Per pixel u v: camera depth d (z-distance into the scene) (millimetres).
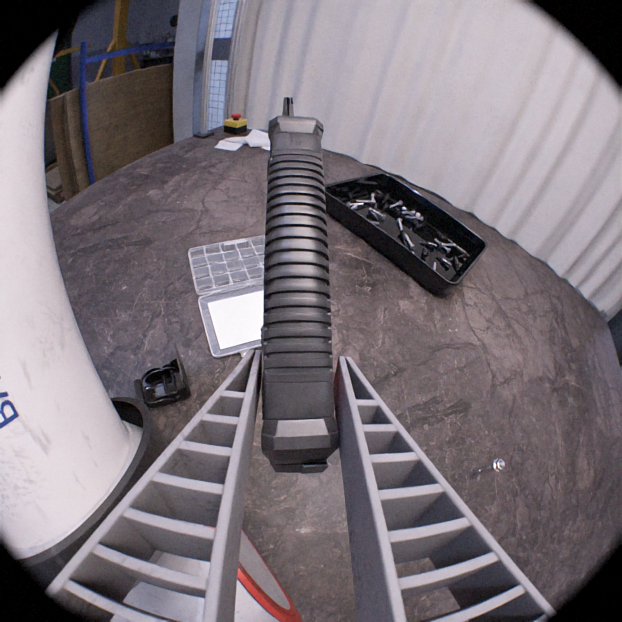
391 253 583
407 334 487
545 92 451
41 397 52
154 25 2951
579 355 571
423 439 373
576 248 719
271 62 777
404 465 55
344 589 230
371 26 552
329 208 644
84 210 538
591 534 252
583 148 490
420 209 741
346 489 62
